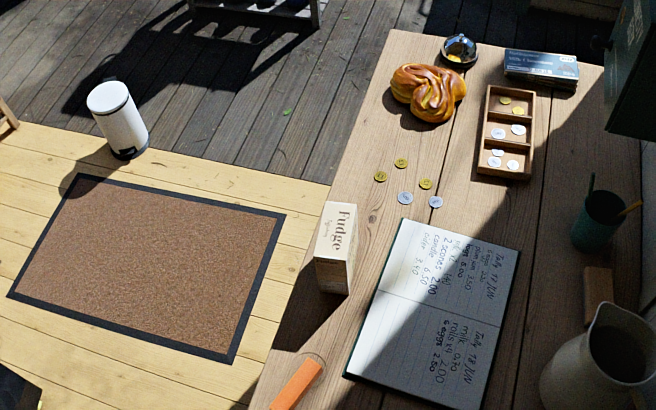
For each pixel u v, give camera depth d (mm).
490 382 818
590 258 920
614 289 886
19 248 2084
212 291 1929
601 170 1020
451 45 1171
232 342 1821
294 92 2448
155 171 2251
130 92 2526
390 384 818
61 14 2936
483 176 1028
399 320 873
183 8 2860
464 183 1022
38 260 2042
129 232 2087
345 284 880
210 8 2840
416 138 1088
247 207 2120
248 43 2657
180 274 1974
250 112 2398
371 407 810
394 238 964
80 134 2400
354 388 828
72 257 2040
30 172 2299
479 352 835
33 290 1970
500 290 889
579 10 2529
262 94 2454
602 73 1162
